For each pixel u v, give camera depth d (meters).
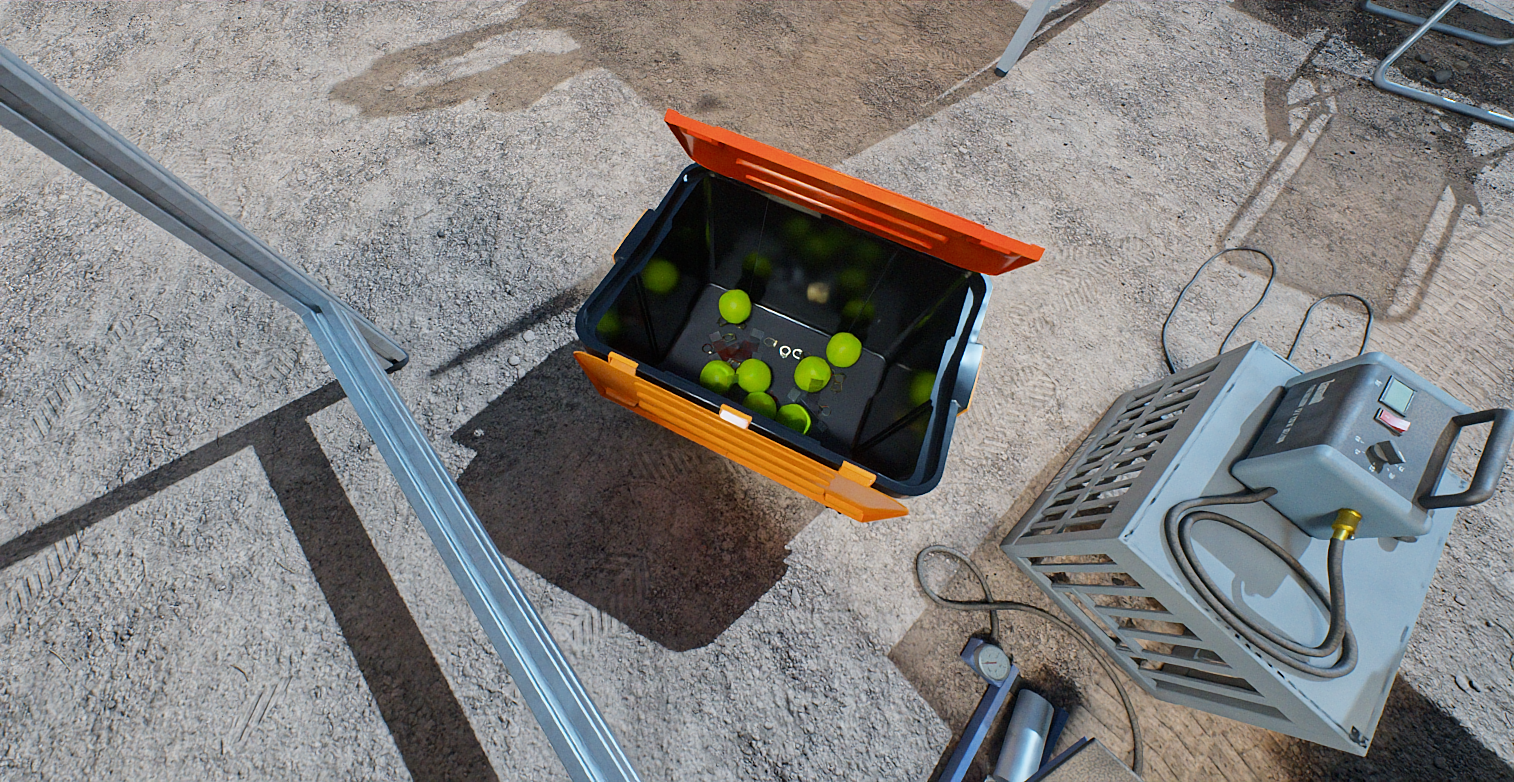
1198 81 1.411
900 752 0.668
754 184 0.712
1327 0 1.660
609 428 0.855
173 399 0.841
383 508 0.778
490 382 0.883
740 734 0.669
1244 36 1.532
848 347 0.863
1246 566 0.562
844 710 0.687
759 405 0.802
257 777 0.623
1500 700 0.732
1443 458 0.522
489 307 0.955
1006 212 1.138
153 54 1.241
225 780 0.621
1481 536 0.844
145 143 1.104
